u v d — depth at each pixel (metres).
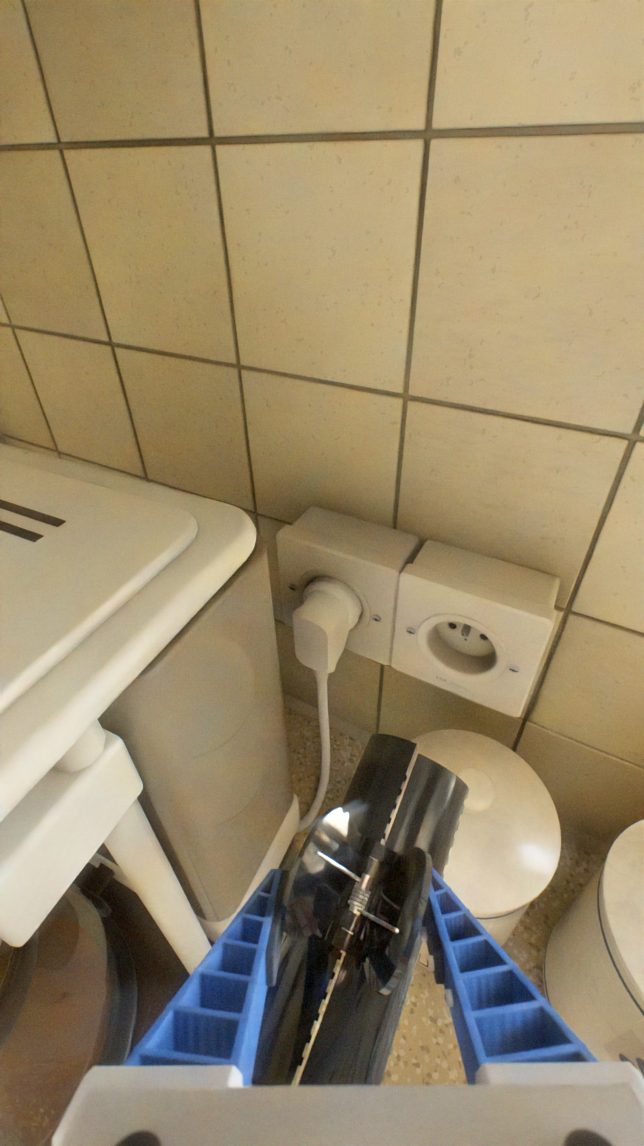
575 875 0.374
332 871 0.126
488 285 0.219
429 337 0.243
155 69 0.237
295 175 0.233
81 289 0.335
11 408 0.454
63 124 0.276
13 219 0.330
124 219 0.290
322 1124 0.059
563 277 0.205
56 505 0.196
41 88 0.271
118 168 0.274
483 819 0.279
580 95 0.174
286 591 0.338
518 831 0.275
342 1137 0.058
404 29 0.187
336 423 0.296
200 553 0.179
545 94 0.179
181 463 0.383
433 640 0.306
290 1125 0.059
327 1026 0.120
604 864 0.262
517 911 0.270
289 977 0.129
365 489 0.312
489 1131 0.058
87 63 0.251
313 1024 0.120
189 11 0.218
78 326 0.355
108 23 0.236
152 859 0.195
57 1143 0.071
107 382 0.373
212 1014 0.093
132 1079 0.079
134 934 0.314
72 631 0.144
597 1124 0.058
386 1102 0.062
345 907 0.124
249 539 0.190
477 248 0.214
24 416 0.451
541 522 0.268
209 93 0.234
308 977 0.126
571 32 0.168
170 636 0.158
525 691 0.283
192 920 0.245
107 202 0.289
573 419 0.232
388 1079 0.292
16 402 0.445
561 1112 0.060
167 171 0.262
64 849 0.144
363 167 0.218
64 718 0.128
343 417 0.291
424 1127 0.059
